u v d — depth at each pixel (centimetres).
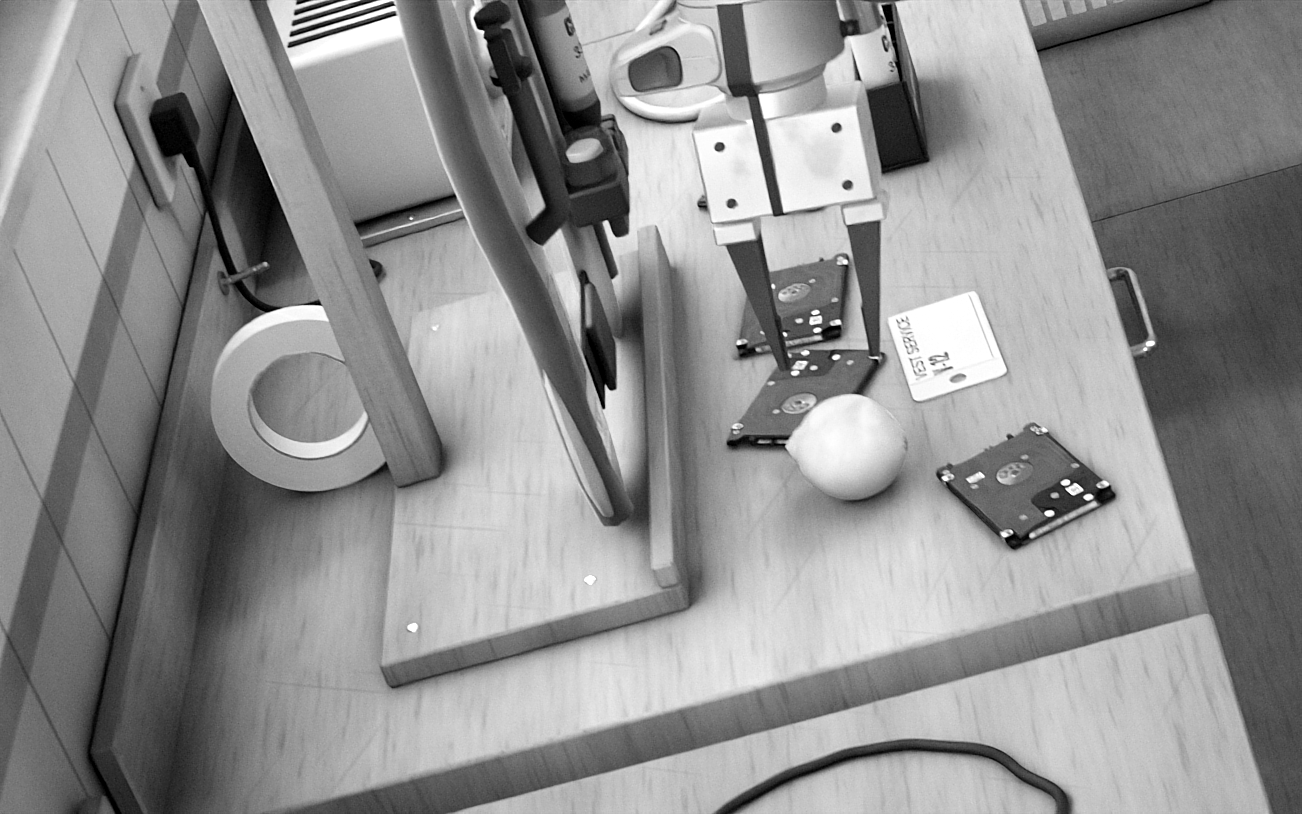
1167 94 405.2
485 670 179.9
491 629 180.0
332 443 202.5
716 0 169.3
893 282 203.7
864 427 179.6
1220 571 315.4
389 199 231.9
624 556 182.3
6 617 165.8
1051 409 185.3
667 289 209.2
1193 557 168.8
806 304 203.3
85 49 209.7
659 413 191.7
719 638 175.6
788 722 172.1
